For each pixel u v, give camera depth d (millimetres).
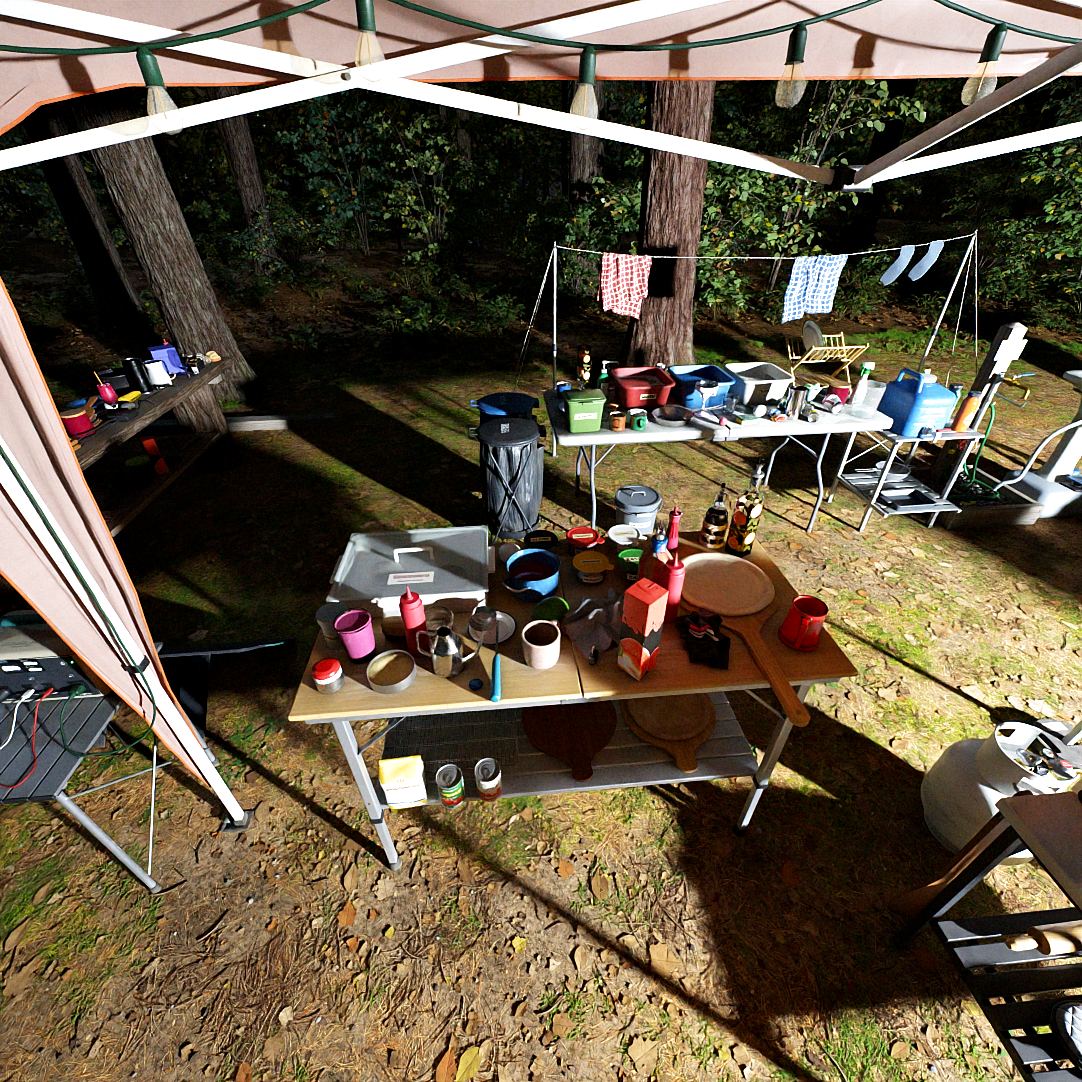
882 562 2916
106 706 1434
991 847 1142
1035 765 1452
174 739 1484
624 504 2983
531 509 2915
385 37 691
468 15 683
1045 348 6476
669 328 5421
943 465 3414
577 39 702
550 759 1609
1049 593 2675
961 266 3564
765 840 1697
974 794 1505
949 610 2583
